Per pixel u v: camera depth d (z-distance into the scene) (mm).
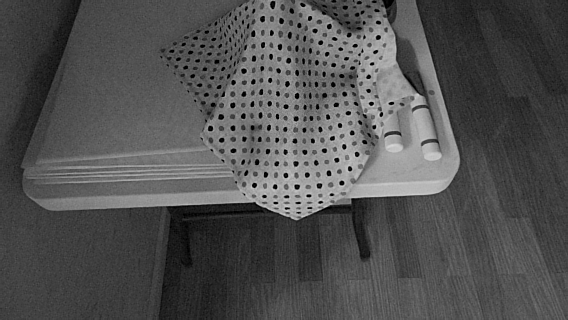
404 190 614
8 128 650
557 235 1240
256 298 1204
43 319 706
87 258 858
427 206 1315
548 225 1258
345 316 1163
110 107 660
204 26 740
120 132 633
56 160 614
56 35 797
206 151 605
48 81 762
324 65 653
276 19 586
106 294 928
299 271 1236
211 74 680
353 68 672
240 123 606
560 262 1199
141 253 1136
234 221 1332
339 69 666
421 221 1291
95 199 622
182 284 1239
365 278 1213
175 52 712
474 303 1158
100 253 913
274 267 1247
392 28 695
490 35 1672
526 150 1394
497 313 1141
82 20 773
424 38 738
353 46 637
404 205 1322
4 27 655
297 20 603
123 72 697
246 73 601
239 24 639
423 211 1307
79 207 645
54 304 739
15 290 643
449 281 1193
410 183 596
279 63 605
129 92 673
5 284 623
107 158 611
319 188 601
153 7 778
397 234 1274
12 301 635
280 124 622
